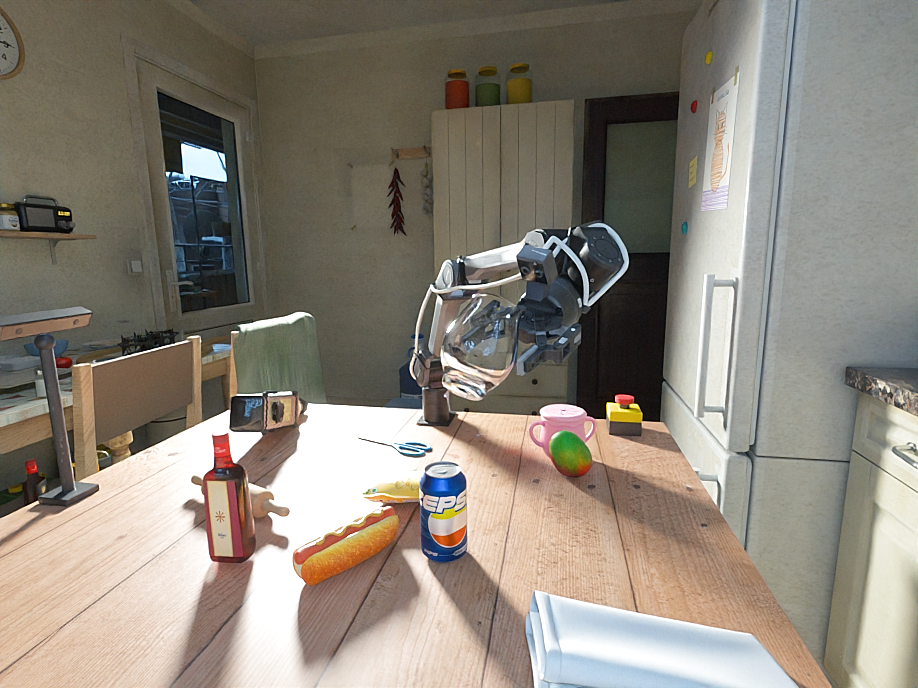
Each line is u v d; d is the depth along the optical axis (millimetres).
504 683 451
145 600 569
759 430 1094
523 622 526
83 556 656
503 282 787
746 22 1043
